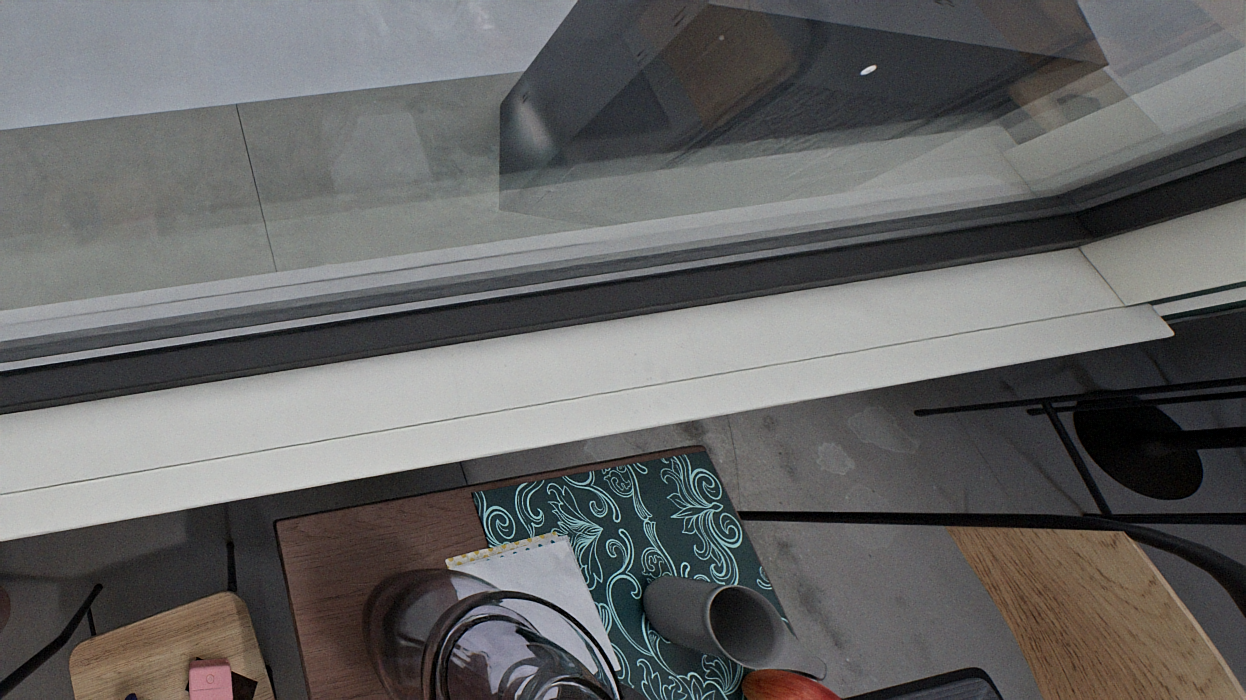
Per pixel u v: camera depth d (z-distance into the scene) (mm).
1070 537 514
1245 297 821
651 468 538
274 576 1189
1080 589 515
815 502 1278
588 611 488
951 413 1364
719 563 509
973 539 579
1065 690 530
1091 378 1408
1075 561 514
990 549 568
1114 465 1318
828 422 1346
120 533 1211
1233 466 1337
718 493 532
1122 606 493
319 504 1244
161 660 724
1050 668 540
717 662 480
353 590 495
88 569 1183
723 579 504
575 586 495
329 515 518
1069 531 513
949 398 1378
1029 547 541
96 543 1202
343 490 1257
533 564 500
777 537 1248
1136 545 480
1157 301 496
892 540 1253
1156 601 474
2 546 1194
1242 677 1174
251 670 723
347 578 499
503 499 524
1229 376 1421
